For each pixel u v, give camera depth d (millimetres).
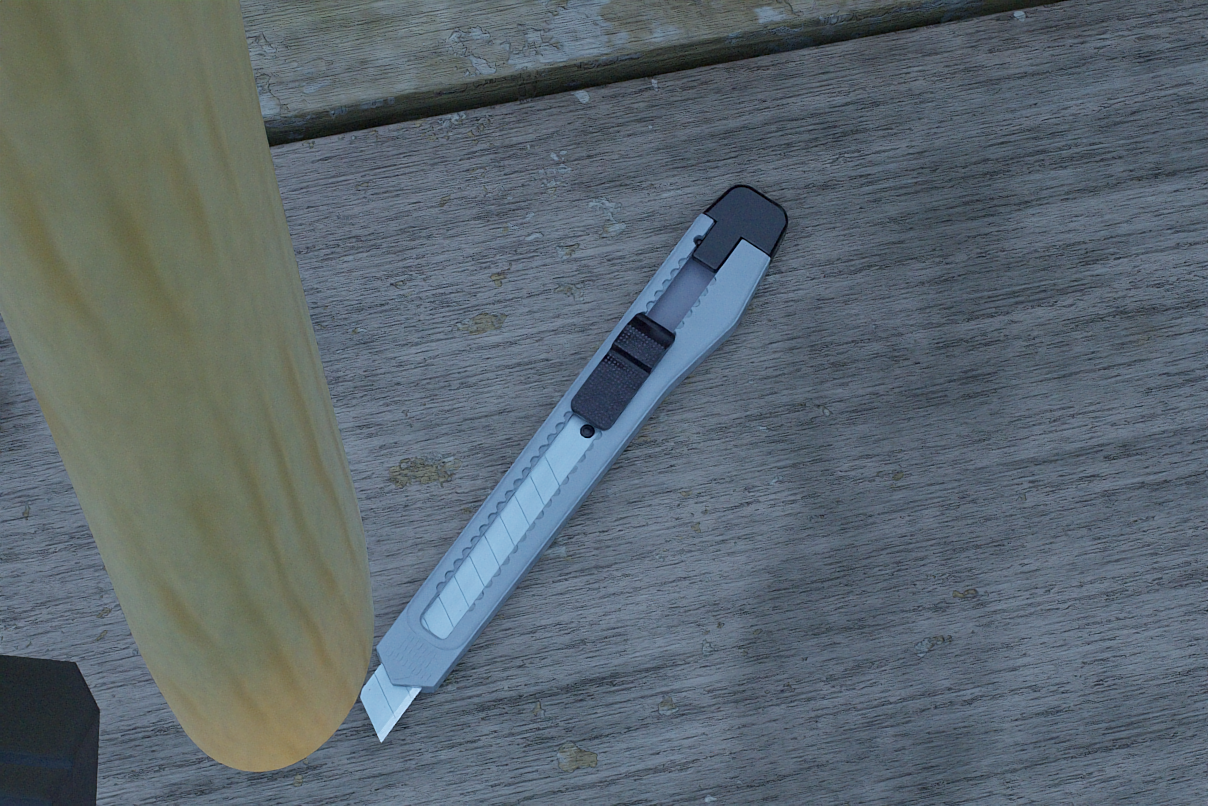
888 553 607
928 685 599
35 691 125
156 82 192
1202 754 596
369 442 611
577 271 624
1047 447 615
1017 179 634
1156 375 621
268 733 358
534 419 614
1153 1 648
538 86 648
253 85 224
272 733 359
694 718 595
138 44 185
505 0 643
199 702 341
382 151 631
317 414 289
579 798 589
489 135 633
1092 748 596
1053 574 607
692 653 599
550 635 599
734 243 620
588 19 643
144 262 214
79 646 596
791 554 606
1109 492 613
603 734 593
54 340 226
